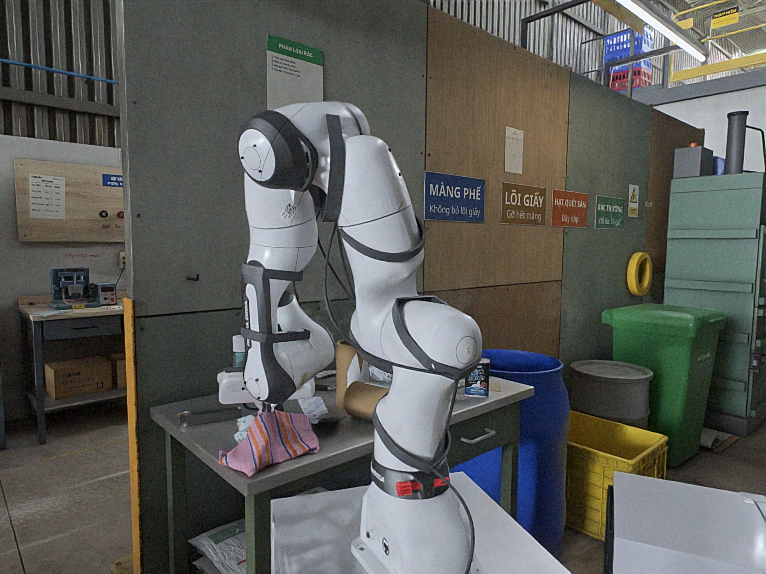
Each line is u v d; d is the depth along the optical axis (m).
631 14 3.220
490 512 0.892
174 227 1.413
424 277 2.100
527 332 2.648
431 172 2.077
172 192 1.403
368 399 1.256
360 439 1.176
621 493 1.598
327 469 1.131
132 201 1.337
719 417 3.406
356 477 1.930
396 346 0.713
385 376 1.622
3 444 3.017
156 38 1.347
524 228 2.560
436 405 0.727
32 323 3.037
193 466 1.500
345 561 0.752
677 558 1.302
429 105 2.046
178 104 1.397
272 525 0.898
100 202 3.759
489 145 2.323
